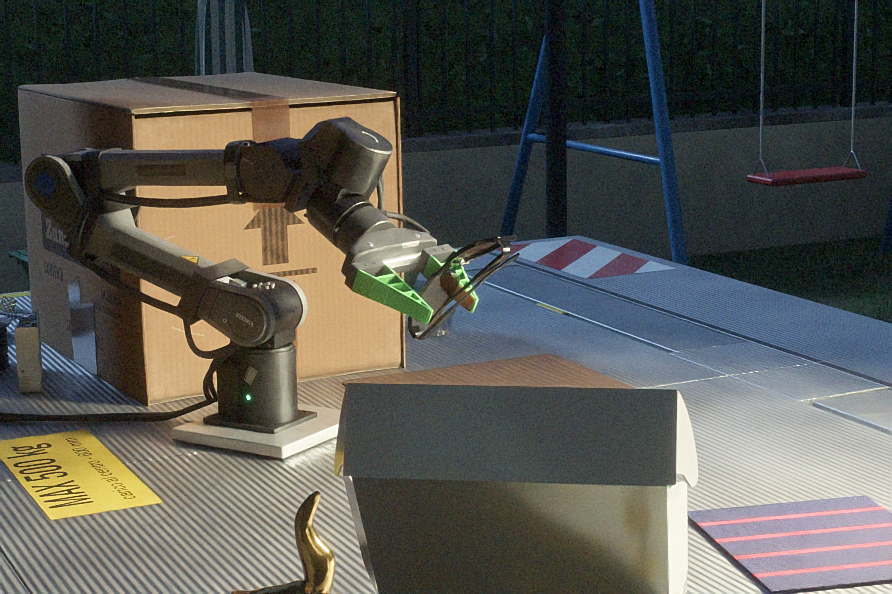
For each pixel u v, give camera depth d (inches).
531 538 46.62
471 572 48.09
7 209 253.94
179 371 82.47
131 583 59.29
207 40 230.09
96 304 86.53
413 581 48.73
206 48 230.26
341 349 86.51
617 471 44.57
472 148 284.76
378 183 74.02
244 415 75.96
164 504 67.57
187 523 65.31
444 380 85.08
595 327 96.70
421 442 45.43
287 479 70.42
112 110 81.31
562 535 46.36
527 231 291.72
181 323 82.15
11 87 254.88
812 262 298.77
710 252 307.53
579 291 106.77
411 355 90.99
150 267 76.78
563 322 98.10
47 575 60.19
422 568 48.22
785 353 89.93
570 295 105.63
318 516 65.83
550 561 47.29
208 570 60.38
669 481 44.34
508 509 45.80
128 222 78.77
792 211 314.48
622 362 88.67
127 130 79.75
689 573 59.26
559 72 193.94
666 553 46.42
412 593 49.17
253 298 74.14
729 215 308.73
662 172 226.97
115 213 78.44
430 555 47.72
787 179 255.61
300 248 84.60
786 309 100.41
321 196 72.58
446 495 45.66
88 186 76.99
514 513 45.89
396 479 45.40
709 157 304.86
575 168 293.66
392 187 86.48
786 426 76.65
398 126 85.99
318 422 76.44
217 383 76.88
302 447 73.96
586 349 91.60
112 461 73.25
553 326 97.14
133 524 65.31
